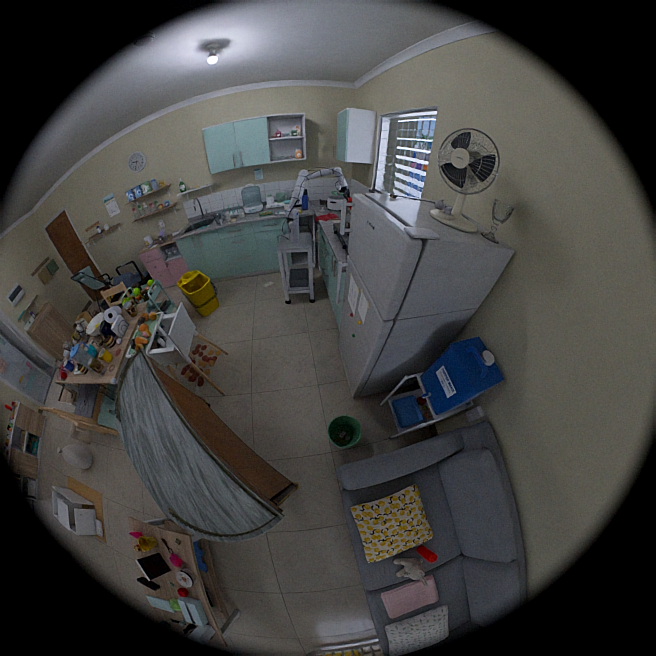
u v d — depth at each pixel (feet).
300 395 5.261
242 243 7.204
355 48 1.424
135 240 6.726
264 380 5.519
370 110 3.906
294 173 6.768
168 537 1.519
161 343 3.867
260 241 7.335
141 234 6.650
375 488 2.696
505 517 1.192
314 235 7.683
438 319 2.732
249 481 1.918
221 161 5.026
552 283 1.371
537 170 1.009
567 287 1.164
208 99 3.237
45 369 3.899
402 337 2.927
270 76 2.833
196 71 1.416
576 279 1.020
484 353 2.344
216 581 1.407
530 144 0.881
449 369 2.577
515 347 2.085
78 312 6.772
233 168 5.387
